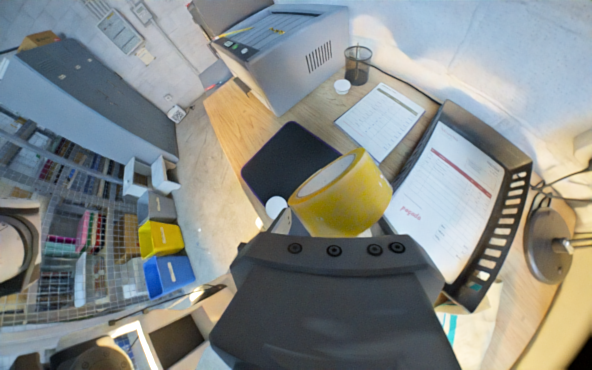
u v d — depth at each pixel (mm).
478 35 135
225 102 588
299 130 397
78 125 703
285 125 421
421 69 301
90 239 510
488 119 190
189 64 1806
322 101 426
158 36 1367
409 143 280
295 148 374
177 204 1295
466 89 215
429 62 268
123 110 1122
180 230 1120
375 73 414
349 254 55
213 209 1147
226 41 424
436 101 290
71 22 629
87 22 749
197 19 623
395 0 236
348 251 57
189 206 1237
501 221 115
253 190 352
